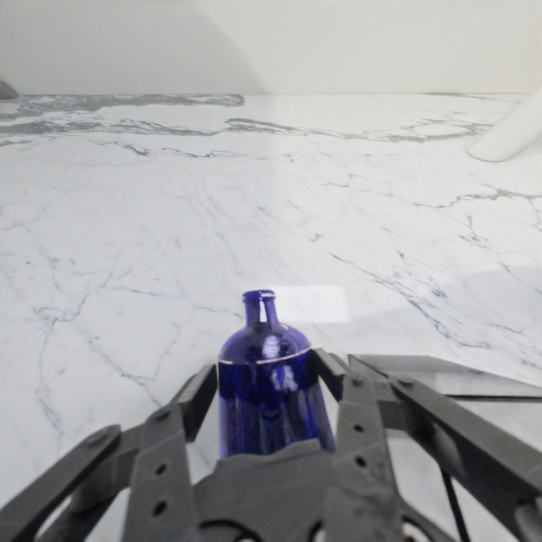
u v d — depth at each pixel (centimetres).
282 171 27.0
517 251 19.6
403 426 6.0
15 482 11.1
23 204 23.6
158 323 15.9
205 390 8.6
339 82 39.9
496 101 39.7
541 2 29.6
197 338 15.2
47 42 33.9
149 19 31.3
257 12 30.6
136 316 16.2
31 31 32.6
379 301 16.8
